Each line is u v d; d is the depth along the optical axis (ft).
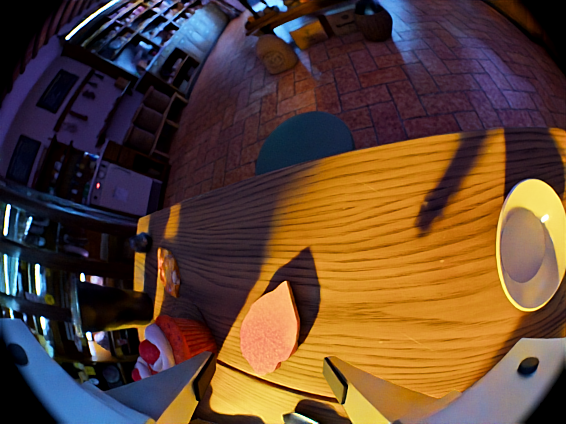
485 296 0.236
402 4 3.029
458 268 0.287
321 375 0.369
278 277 0.490
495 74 1.674
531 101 1.161
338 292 0.406
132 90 6.205
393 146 0.408
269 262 0.513
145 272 0.946
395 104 2.866
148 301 0.828
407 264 0.346
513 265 0.202
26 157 1.817
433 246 0.326
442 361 0.245
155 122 6.528
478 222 0.279
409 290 0.331
